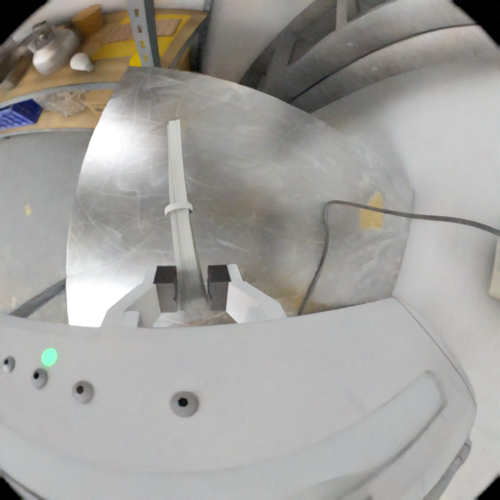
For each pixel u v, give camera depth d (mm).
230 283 85
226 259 184
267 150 173
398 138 275
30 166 601
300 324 57
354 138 407
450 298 171
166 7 243
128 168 142
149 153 145
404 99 239
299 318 60
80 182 130
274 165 178
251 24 368
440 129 177
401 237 251
